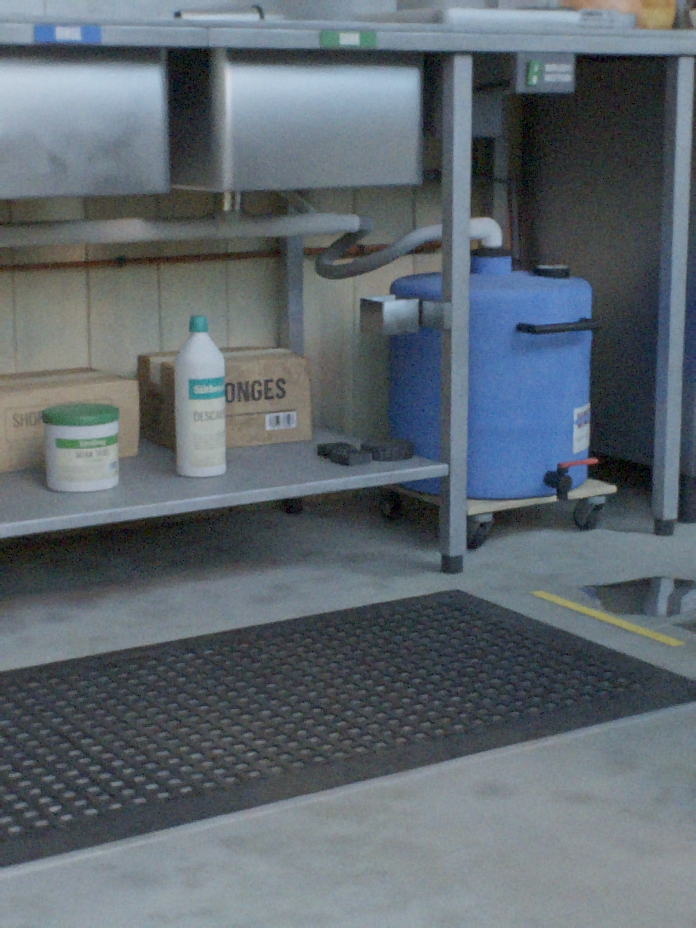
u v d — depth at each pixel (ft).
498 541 10.632
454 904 5.857
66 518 8.566
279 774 6.939
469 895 5.922
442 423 9.781
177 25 8.376
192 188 9.098
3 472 9.552
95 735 7.357
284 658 8.362
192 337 9.343
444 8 9.667
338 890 5.961
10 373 10.167
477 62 10.109
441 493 9.863
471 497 10.399
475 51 10.089
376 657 8.379
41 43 8.032
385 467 9.673
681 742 7.322
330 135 9.154
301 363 10.336
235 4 10.657
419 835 6.404
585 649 8.490
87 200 10.412
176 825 6.480
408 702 7.756
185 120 9.070
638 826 6.480
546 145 11.664
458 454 9.773
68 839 6.337
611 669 8.196
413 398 10.479
